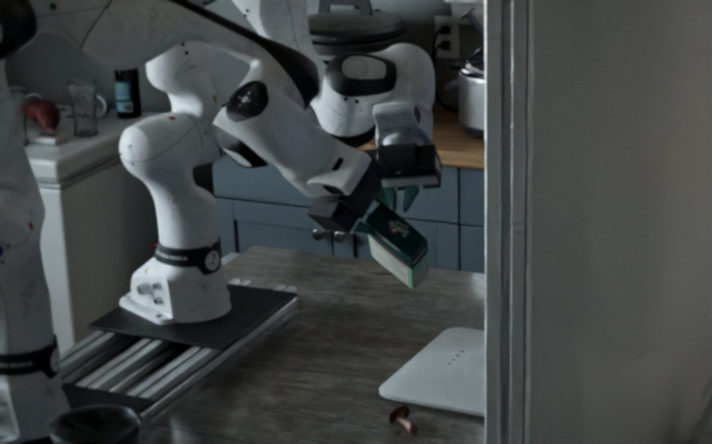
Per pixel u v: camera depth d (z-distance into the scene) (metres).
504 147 1.312
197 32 2.068
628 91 1.596
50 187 3.806
